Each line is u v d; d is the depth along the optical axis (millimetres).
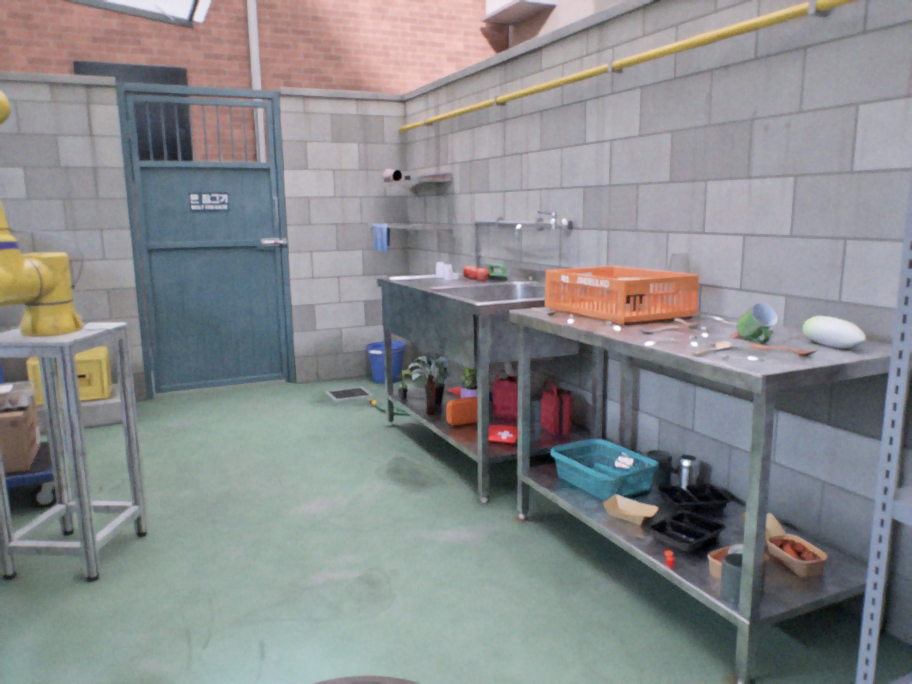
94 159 4587
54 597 2441
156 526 2980
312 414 4574
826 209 2233
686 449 2916
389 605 2363
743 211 2534
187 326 5046
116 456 3840
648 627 2220
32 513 3126
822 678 1971
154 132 6621
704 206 2702
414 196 5387
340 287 5420
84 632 2235
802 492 2414
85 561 2521
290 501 3216
